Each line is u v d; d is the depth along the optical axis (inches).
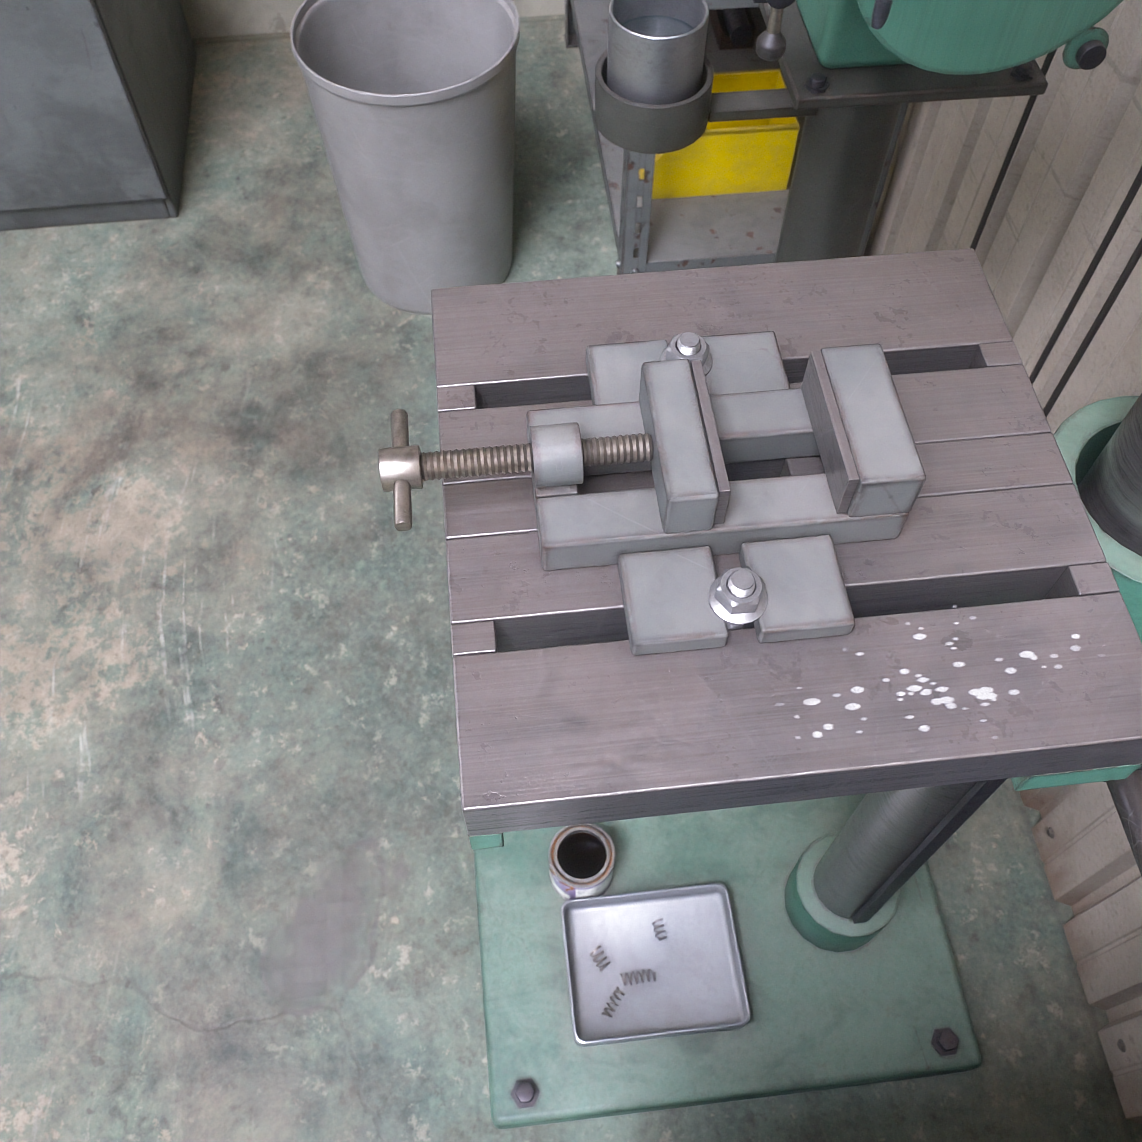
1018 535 20.44
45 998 51.37
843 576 19.97
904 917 51.56
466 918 53.40
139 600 62.56
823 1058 48.36
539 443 19.03
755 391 21.58
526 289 23.69
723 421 20.69
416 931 53.07
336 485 66.79
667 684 18.83
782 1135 48.52
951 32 31.32
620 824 53.86
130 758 57.61
